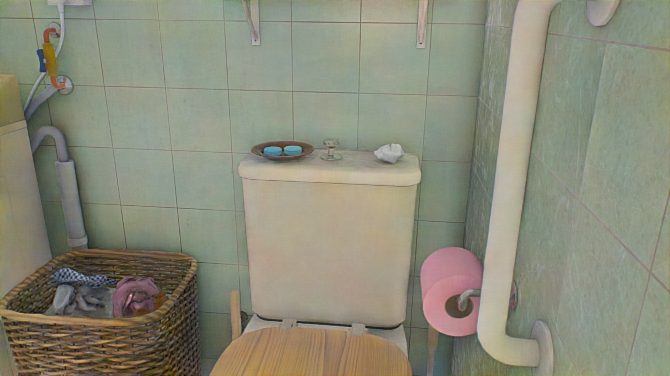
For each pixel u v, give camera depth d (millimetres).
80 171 1272
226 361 954
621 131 415
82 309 1117
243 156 1210
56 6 1143
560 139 561
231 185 1238
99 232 1324
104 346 1046
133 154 1240
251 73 1143
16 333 1020
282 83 1143
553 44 601
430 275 803
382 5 1065
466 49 1075
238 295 1230
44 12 1151
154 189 1265
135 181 1264
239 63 1139
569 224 522
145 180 1260
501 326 566
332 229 1054
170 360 1088
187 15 1117
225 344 1395
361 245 1059
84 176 1275
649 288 360
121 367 1025
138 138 1225
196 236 1295
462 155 1150
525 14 461
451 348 1319
